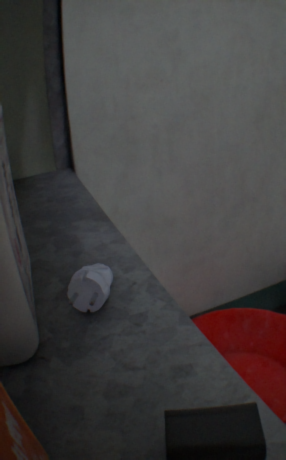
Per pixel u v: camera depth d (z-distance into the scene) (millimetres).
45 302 362
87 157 870
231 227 1139
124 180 933
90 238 486
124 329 327
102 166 895
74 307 356
